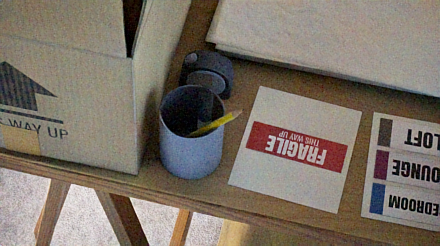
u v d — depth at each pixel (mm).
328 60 1415
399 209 1299
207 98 1228
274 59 1414
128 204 1530
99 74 1155
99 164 1315
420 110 1396
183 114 1338
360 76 1400
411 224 1287
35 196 2156
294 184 1317
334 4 1479
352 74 1402
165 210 2145
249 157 1340
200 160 1282
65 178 1333
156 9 1205
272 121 1376
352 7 1476
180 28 1437
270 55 1418
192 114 1340
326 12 1469
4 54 1166
